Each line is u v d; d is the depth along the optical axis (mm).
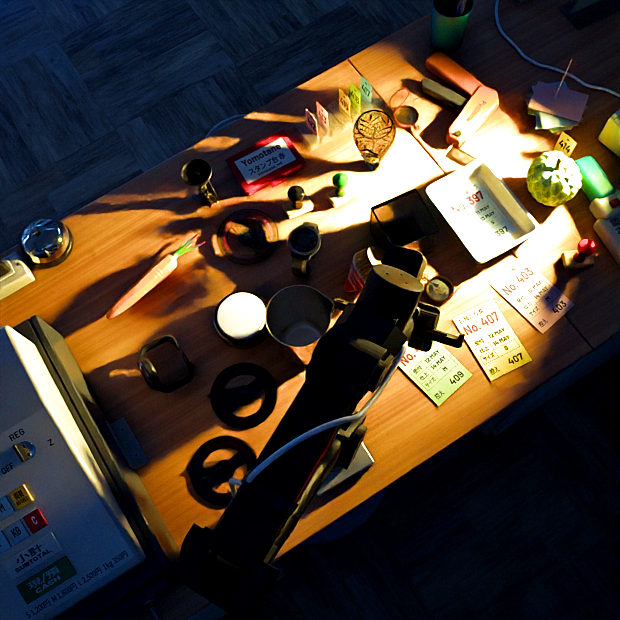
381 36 2388
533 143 1182
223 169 1207
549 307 1079
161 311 1125
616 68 1222
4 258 1145
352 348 733
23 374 896
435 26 1209
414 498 1861
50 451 874
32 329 1016
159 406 1071
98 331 1121
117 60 2434
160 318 1121
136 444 1050
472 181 1161
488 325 1076
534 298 1086
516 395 1038
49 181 2283
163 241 1168
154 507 1006
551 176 1073
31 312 1141
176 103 2353
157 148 2296
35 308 1142
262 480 680
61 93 2402
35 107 2390
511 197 1120
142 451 1046
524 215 1111
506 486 1854
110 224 1186
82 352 1110
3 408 882
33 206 2255
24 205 2258
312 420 705
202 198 1175
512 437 1897
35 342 1009
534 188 1091
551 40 1252
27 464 870
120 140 2318
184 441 1050
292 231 1082
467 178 1162
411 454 1019
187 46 2433
